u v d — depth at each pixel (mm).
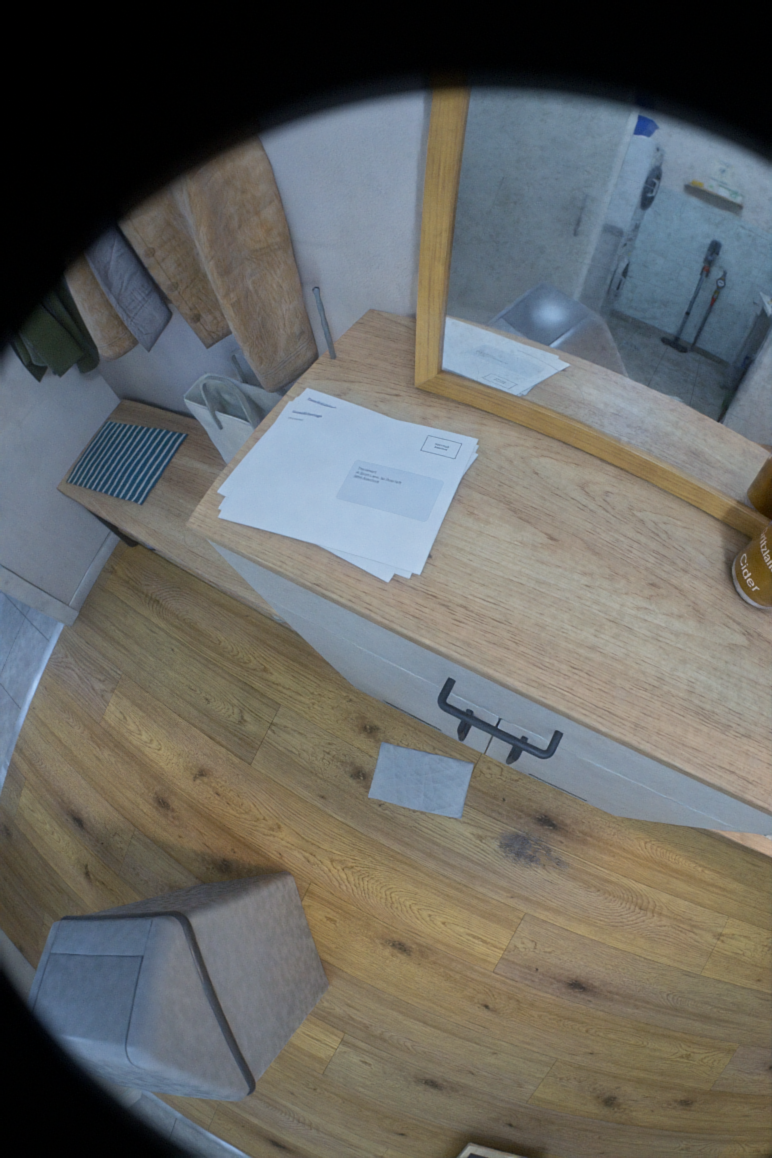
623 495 482
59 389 910
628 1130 1062
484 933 1243
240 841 1273
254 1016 732
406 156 312
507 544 463
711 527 479
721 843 1318
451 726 1028
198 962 642
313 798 1315
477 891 1272
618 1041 1160
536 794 1342
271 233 392
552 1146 1046
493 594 451
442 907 1258
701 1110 1075
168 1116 967
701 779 421
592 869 1296
